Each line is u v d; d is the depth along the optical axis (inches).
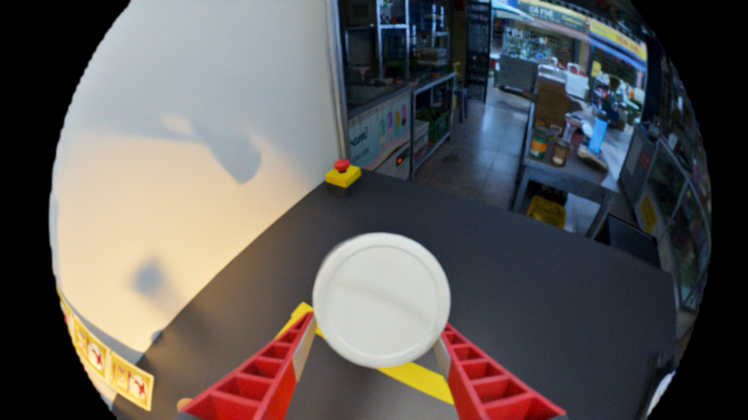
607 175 38.45
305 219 24.60
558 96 44.91
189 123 13.92
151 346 13.66
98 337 8.54
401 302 2.20
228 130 17.03
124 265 11.55
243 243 21.75
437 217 24.03
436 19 95.10
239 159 18.87
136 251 12.43
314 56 21.55
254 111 18.49
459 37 140.75
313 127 25.21
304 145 24.99
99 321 9.01
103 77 6.18
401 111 67.10
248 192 20.74
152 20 7.46
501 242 21.26
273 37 16.86
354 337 2.11
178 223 15.38
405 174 82.69
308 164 26.43
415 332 2.14
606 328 13.65
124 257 11.51
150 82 10.01
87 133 6.73
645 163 62.22
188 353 13.96
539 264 19.12
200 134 15.02
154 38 8.54
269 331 15.98
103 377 6.19
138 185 11.73
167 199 14.11
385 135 63.92
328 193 27.60
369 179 29.24
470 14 128.05
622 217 71.84
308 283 19.07
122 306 11.38
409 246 2.30
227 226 19.68
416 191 27.18
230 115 16.69
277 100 20.09
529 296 17.02
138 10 5.50
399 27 69.38
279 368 3.32
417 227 23.16
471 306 16.98
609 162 104.21
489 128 127.85
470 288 18.10
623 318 13.77
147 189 12.45
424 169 96.83
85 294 7.92
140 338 12.85
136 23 6.28
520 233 21.92
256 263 20.61
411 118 74.98
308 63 21.32
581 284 17.06
